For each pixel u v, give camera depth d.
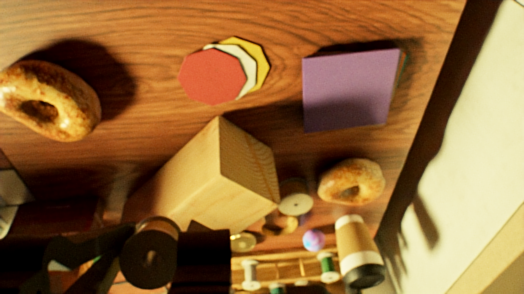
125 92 0.355
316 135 0.431
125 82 0.347
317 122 0.397
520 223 0.367
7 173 0.410
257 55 0.342
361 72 0.357
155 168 0.437
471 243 0.454
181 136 0.406
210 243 0.123
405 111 0.421
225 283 0.109
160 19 0.307
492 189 0.409
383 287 0.729
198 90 0.358
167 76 0.348
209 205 0.357
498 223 0.401
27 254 0.115
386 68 0.357
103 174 0.434
